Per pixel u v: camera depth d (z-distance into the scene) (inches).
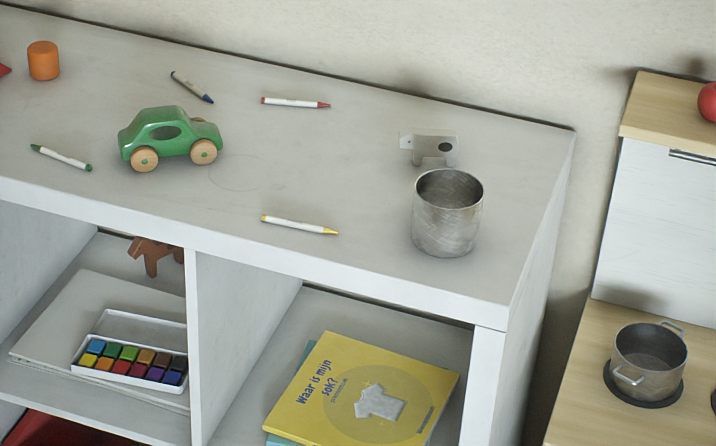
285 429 67.02
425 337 74.54
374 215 58.86
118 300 75.38
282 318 75.31
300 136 63.86
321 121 65.05
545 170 62.43
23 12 72.82
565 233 69.77
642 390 63.30
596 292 69.80
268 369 71.81
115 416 68.40
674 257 66.84
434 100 67.24
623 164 64.76
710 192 63.97
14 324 73.32
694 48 61.27
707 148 57.36
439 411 68.57
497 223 58.79
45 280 75.76
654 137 57.95
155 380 69.44
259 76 68.33
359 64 68.18
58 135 62.96
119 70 68.18
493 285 55.20
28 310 74.57
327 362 71.22
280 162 61.95
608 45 62.70
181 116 60.42
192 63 69.11
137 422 68.13
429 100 67.16
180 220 57.89
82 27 71.74
